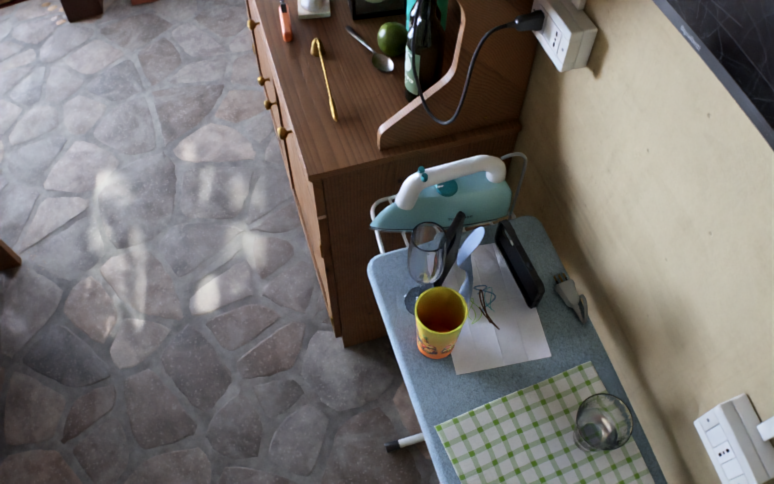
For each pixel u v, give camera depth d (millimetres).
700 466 930
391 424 1859
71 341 1982
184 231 2214
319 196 1304
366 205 1374
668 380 981
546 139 1211
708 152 758
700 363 880
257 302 2072
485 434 996
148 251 2170
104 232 2212
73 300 2062
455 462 972
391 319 1105
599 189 1062
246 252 2172
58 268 2128
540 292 1056
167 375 1931
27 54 2740
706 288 829
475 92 1189
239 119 2496
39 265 2134
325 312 2056
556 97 1124
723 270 783
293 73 1368
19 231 2210
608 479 953
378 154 1247
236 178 2338
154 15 2861
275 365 1955
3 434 1804
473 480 956
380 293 1133
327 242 1455
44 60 2712
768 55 480
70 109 2539
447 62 1389
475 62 1120
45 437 1805
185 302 2068
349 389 1917
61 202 2280
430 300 1024
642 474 955
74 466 1764
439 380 1046
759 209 689
